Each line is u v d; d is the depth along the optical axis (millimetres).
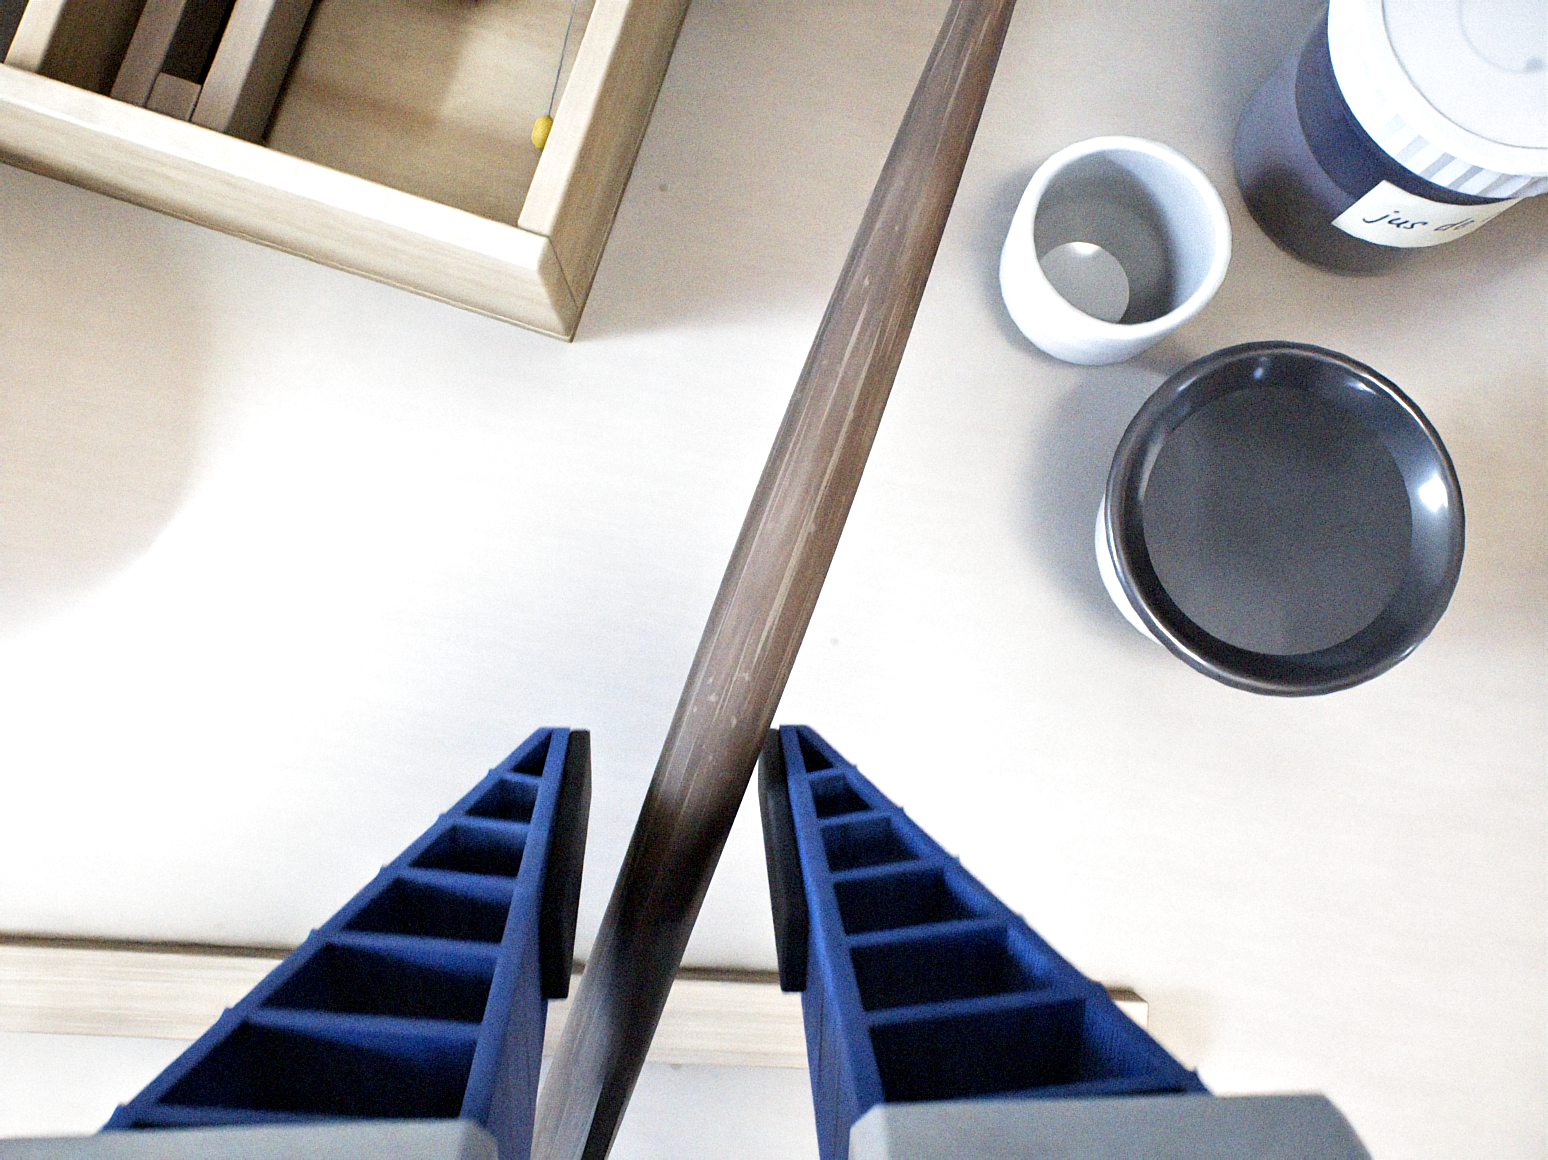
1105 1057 83
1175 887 328
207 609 327
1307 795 332
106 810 321
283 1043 80
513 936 90
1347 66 277
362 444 333
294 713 325
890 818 110
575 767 121
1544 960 330
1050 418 339
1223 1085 324
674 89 345
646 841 115
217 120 306
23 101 279
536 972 97
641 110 330
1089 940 326
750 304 340
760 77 346
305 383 334
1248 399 282
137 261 335
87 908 319
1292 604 278
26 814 321
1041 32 350
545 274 286
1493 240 349
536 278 286
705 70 346
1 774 321
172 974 306
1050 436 339
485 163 336
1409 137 271
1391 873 331
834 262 342
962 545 335
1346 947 328
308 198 280
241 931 319
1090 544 336
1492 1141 325
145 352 333
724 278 340
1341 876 330
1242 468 280
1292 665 274
